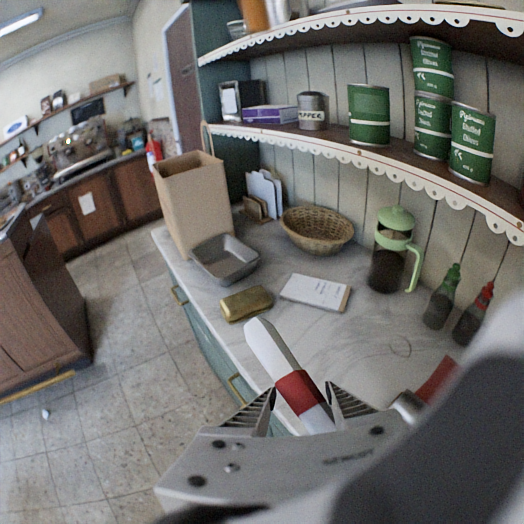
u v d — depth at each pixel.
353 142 0.391
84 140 2.230
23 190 2.159
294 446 0.090
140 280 2.137
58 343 1.202
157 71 1.625
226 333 0.515
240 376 0.576
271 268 0.665
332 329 0.496
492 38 0.108
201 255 0.707
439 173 0.276
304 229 0.787
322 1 0.364
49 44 1.322
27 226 1.076
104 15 1.427
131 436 1.042
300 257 0.690
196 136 1.500
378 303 0.533
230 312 0.524
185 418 1.165
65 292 1.503
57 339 1.192
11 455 0.644
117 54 2.035
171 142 1.959
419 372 0.380
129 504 0.677
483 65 0.194
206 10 0.524
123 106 2.521
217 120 0.794
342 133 0.470
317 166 0.725
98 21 1.511
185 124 1.581
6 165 1.741
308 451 0.084
